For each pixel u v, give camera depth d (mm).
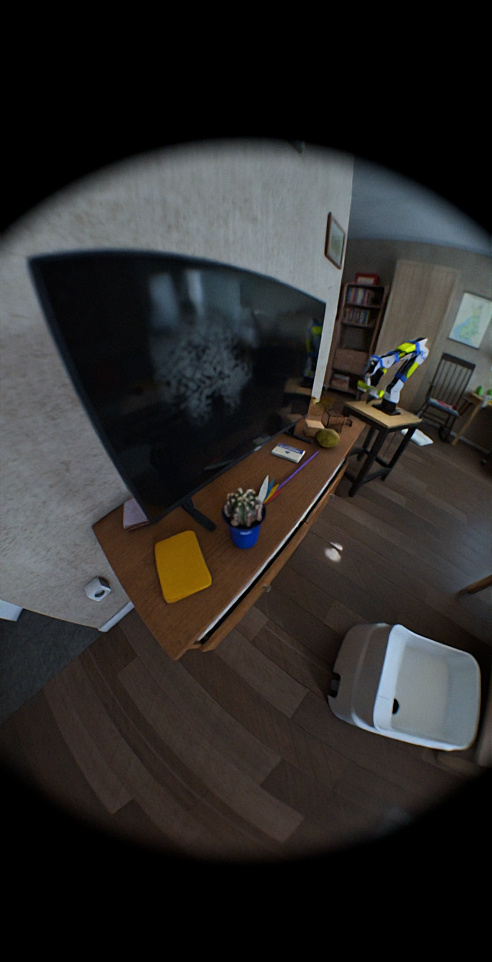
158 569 346
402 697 408
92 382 165
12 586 289
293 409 590
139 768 314
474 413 1446
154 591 328
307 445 672
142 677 546
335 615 712
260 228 285
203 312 211
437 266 866
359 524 1038
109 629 659
